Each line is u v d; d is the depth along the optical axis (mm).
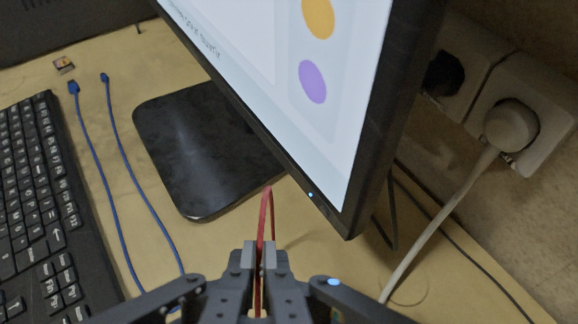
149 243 361
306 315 115
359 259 358
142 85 527
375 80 140
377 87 141
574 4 212
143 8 629
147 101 484
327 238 373
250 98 272
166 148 429
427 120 383
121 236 361
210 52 309
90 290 308
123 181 411
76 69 552
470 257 358
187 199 383
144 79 536
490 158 263
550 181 283
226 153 427
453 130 357
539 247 319
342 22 140
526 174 258
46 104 461
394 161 466
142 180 413
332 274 347
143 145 448
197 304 140
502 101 266
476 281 344
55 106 470
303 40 171
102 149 442
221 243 365
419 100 380
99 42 604
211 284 150
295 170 256
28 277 313
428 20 112
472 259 356
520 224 330
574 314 309
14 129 431
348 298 136
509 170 317
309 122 205
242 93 283
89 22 586
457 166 373
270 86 230
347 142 178
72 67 548
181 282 141
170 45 599
